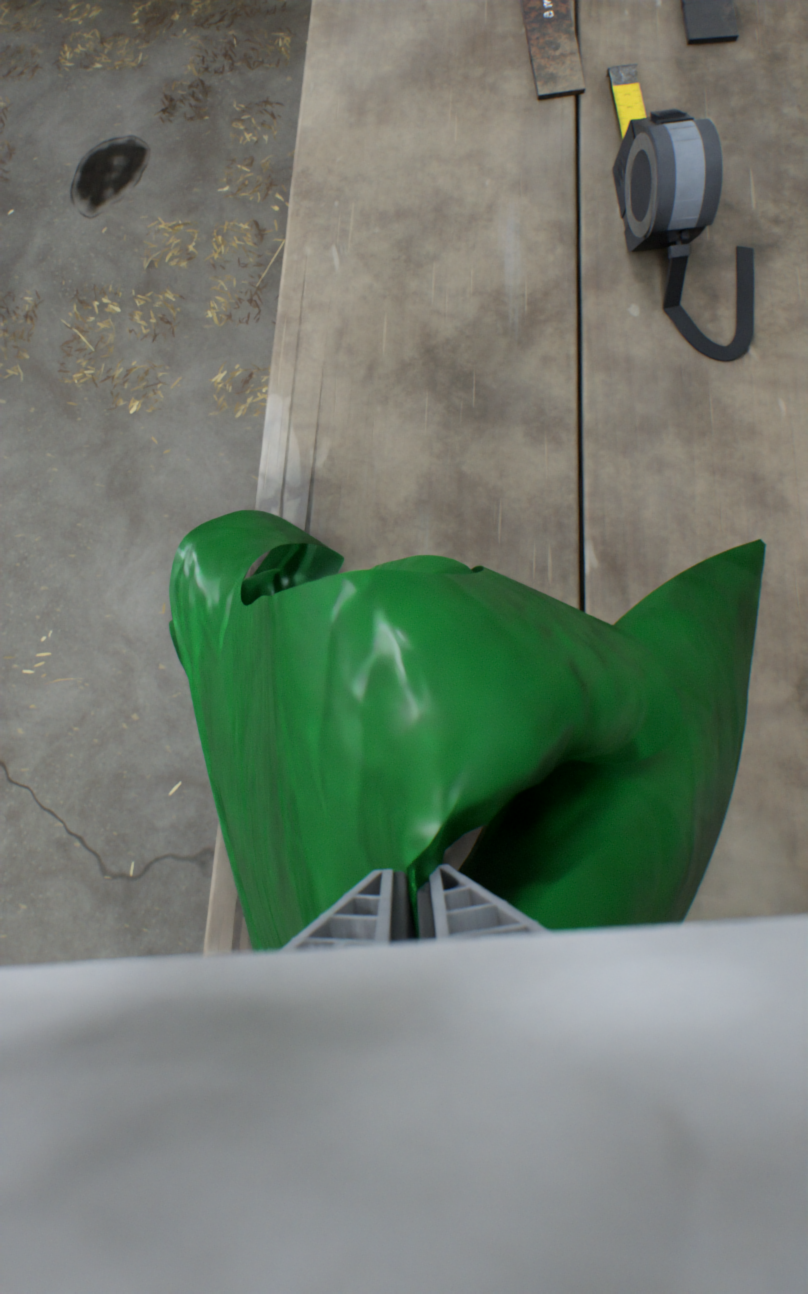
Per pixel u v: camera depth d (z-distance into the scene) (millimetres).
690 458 464
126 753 1352
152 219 1682
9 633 1451
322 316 531
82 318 1631
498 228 530
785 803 404
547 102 554
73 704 1392
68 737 1376
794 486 450
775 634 428
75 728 1378
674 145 449
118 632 1419
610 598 448
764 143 518
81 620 1437
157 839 1301
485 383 499
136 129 1764
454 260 528
